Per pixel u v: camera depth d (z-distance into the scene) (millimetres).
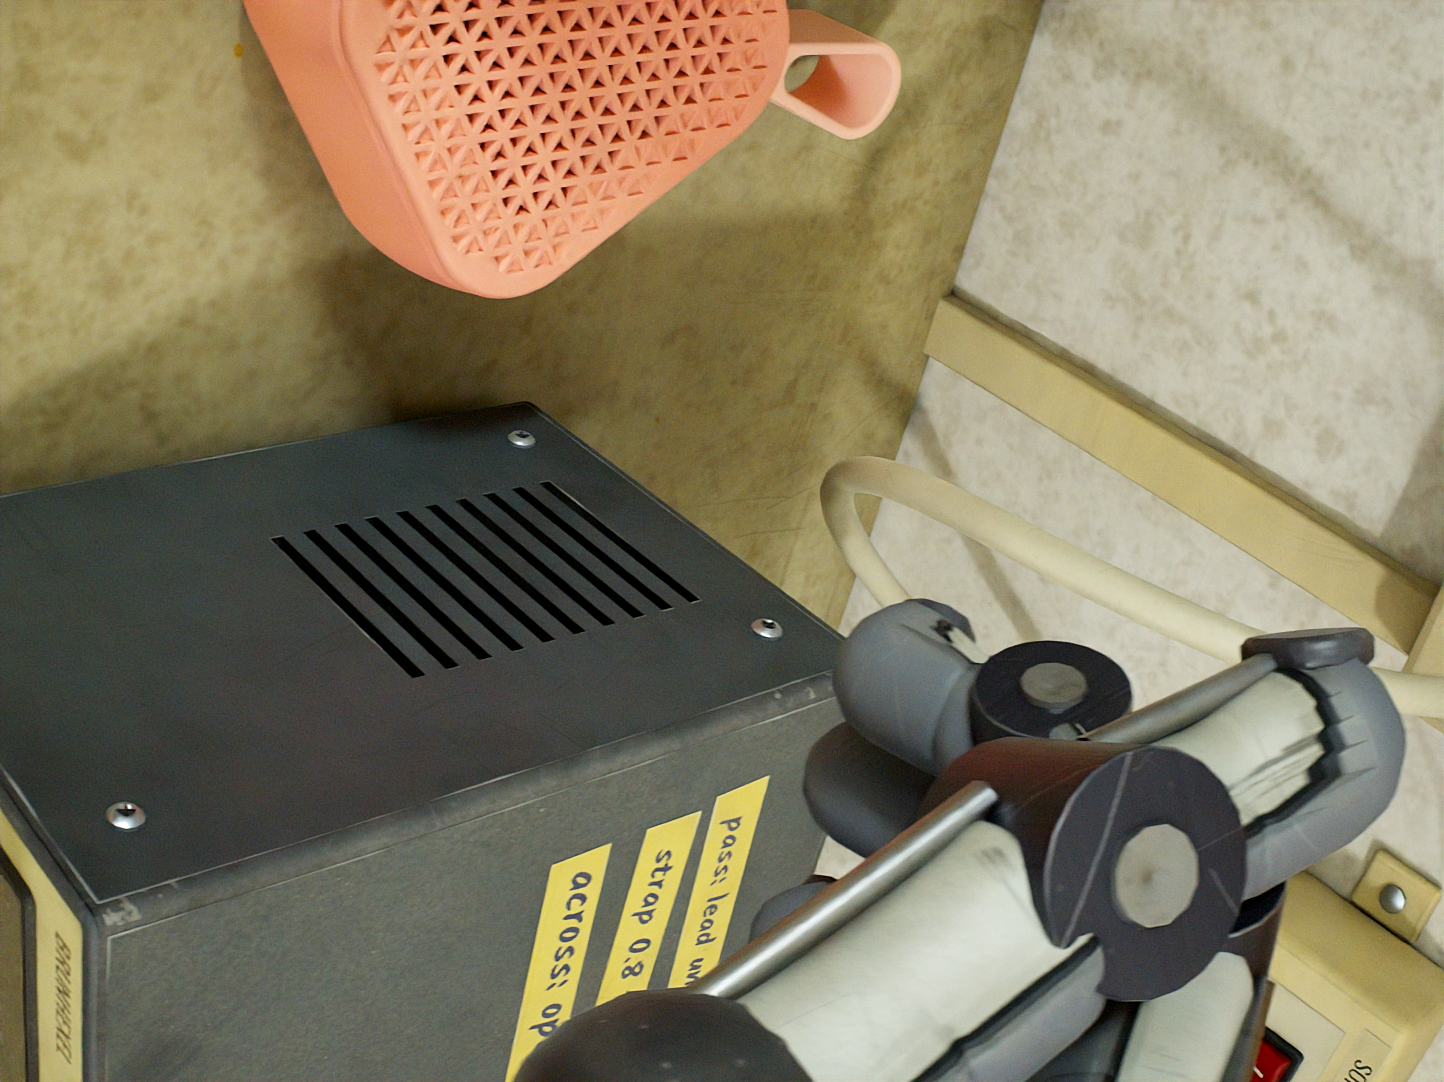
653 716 291
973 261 475
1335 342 405
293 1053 261
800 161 412
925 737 140
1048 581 473
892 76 368
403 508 329
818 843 337
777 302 431
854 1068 91
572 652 302
